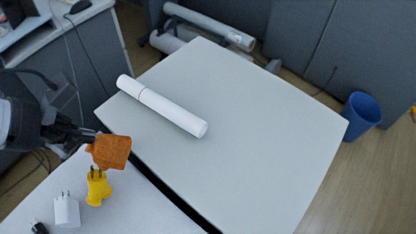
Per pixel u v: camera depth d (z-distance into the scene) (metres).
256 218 0.431
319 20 1.370
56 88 0.260
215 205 0.448
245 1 1.826
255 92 0.626
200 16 1.655
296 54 1.709
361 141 1.494
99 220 0.465
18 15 0.616
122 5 2.644
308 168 0.493
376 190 1.265
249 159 0.508
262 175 0.486
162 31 1.712
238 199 0.455
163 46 1.805
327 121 0.571
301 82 1.832
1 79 0.953
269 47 1.857
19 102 0.236
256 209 0.442
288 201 0.450
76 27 0.790
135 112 0.583
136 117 0.573
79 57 0.888
